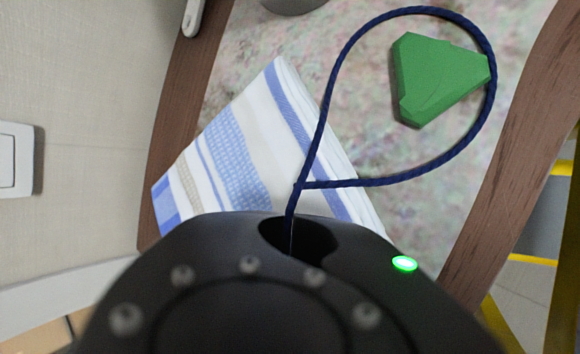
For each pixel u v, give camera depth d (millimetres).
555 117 104
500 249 120
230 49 220
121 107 266
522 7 108
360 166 161
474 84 114
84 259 283
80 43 202
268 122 178
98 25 208
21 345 946
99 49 218
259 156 184
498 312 293
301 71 182
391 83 149
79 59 207
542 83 107
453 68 118
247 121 192
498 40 115
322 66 173
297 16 182
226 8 225
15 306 226
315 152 141
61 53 194
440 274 137
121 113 269
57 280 250
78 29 197
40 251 234
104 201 287
